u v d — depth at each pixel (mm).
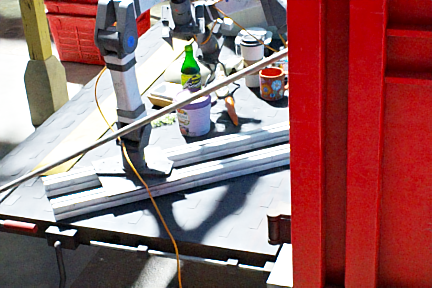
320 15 1338
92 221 2033
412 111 1410
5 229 2114
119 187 2080
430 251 1529
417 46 1354
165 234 1961
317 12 1337
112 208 2081
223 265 1898
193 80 2455
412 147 1442
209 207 2056
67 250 3211
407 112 1414
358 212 1489
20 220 2081
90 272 3072
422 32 1306
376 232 1497
